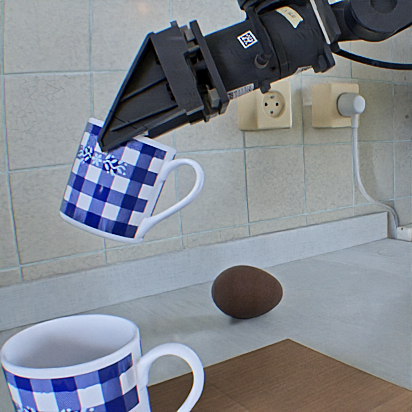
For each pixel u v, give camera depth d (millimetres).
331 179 853
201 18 643
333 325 531
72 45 528
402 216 997
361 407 359
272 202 774
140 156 385
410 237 935
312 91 795
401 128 962
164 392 379
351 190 889
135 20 579
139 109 373
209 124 679
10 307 504
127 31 574
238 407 360
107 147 366
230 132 704
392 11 421
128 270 607
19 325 513
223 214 715
